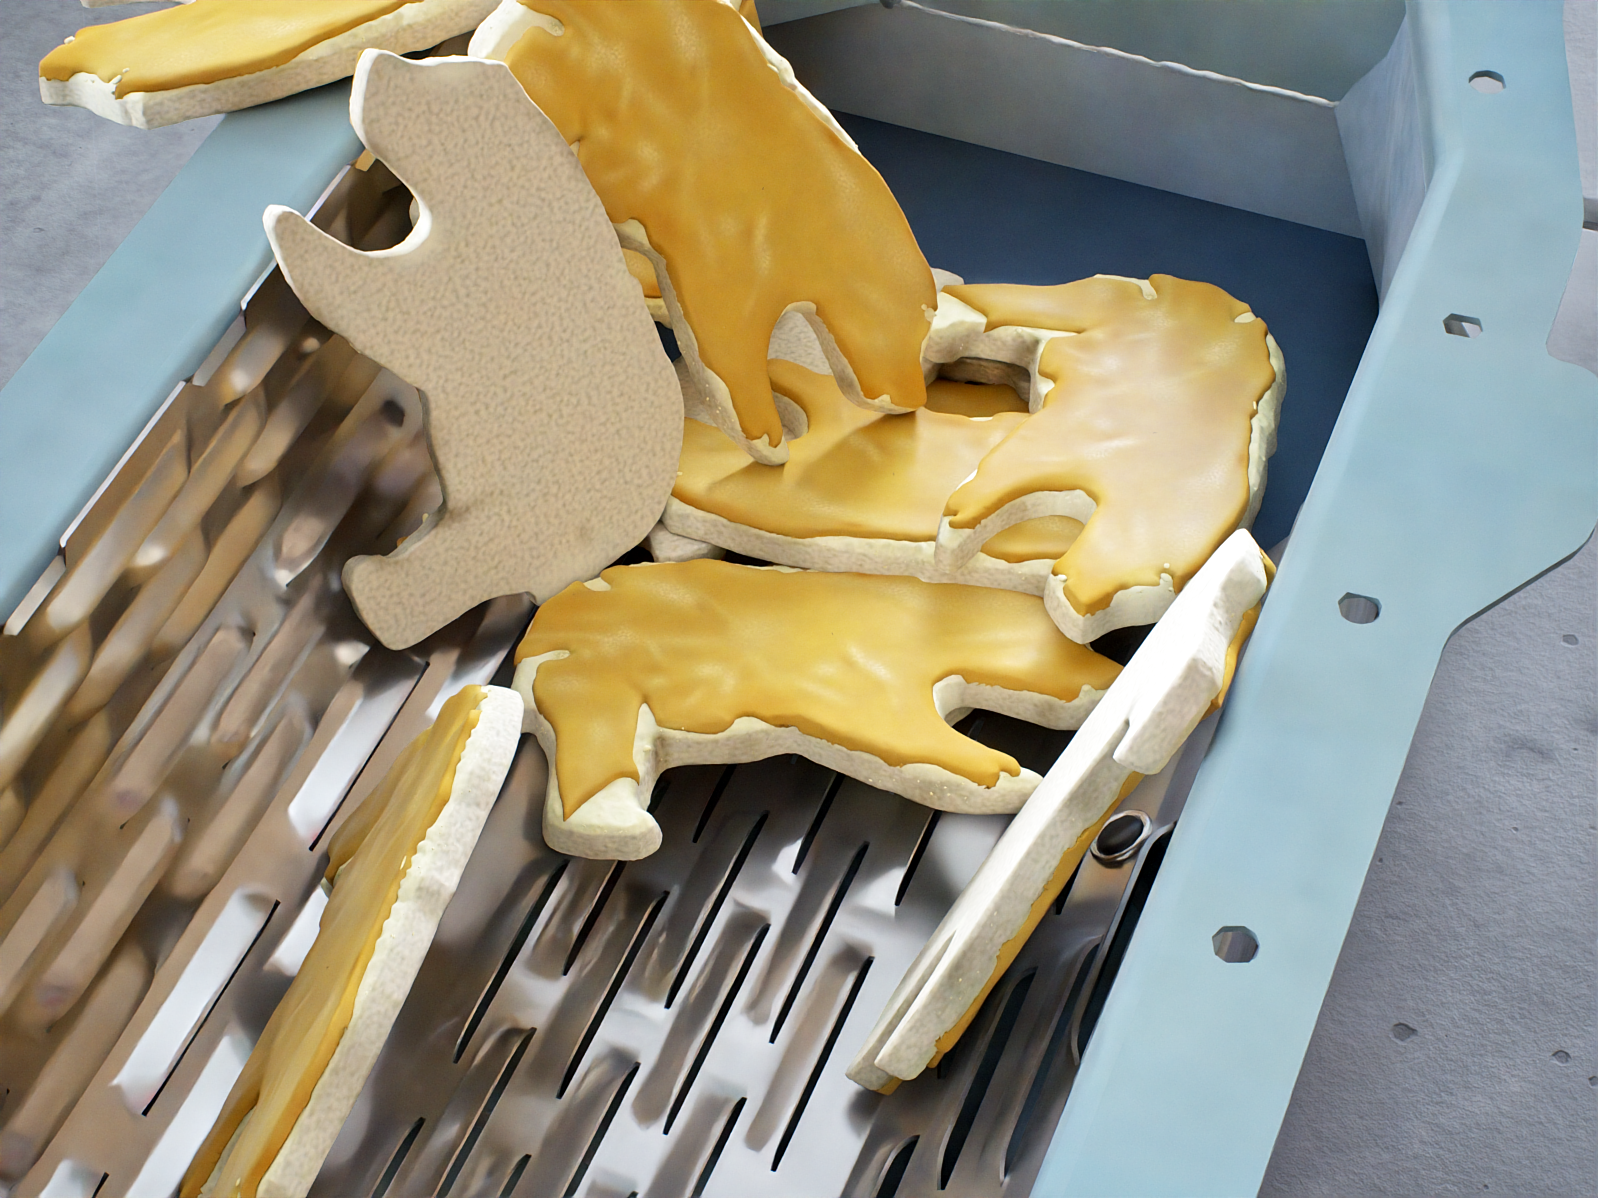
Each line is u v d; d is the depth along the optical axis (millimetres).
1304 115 675
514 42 565
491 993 615
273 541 561
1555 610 684
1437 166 556
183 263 537
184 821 536
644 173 578
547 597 588
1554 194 546
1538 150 554
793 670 566
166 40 569
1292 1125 595
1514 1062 604
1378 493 497
